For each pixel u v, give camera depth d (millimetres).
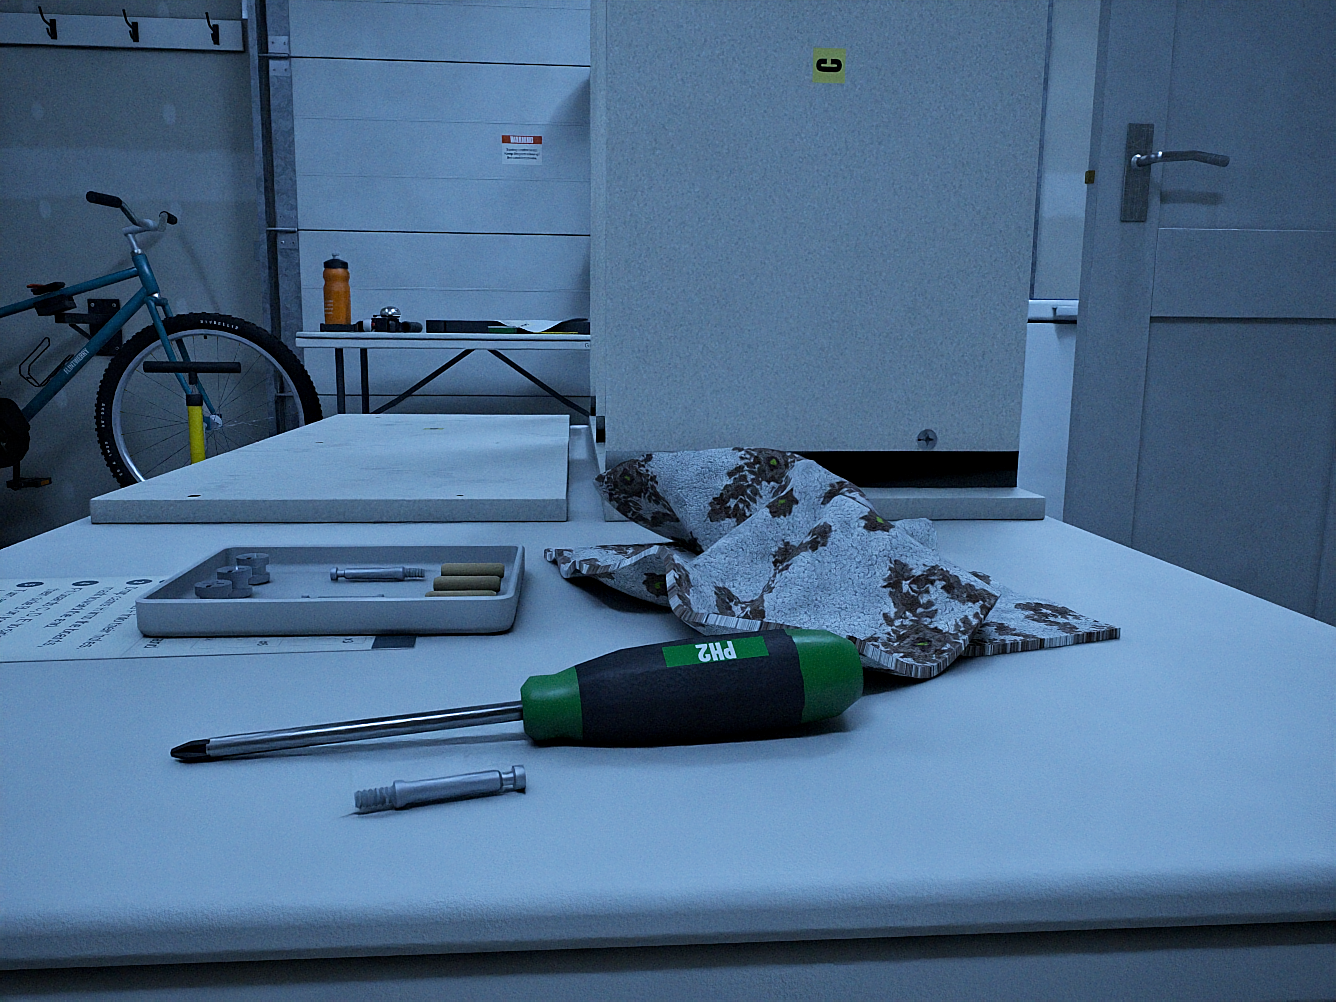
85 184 3411
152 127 3400
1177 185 1710
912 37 706
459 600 427
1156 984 254
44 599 480
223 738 304
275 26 3327
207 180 3439
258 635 425
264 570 503
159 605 418
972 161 722
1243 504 1803
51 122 3373
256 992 236
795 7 697
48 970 233
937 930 244
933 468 755
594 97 1319
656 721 313
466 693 363
